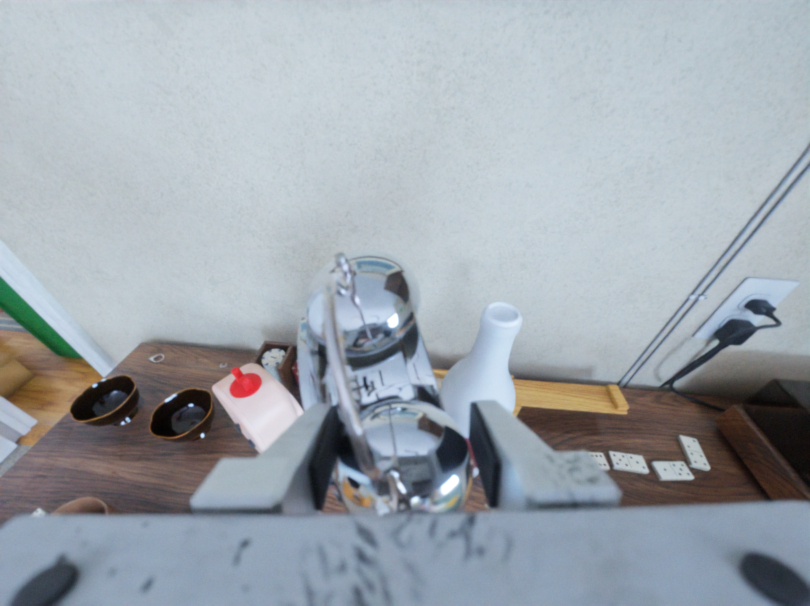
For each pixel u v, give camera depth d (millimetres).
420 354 116
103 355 675
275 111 325
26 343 1665
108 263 498
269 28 280
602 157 320
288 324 548
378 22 269
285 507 57
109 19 287
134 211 427
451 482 88
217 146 356
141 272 503
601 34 258
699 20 245
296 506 63
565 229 376
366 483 88
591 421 483
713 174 318
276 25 278
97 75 319
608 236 376
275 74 303
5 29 299
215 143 354
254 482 58
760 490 403
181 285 513
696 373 516
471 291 455
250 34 284
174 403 450
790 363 478
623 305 441
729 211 340
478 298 462
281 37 284
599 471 57
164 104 332
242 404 346
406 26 269
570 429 472
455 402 305
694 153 308
